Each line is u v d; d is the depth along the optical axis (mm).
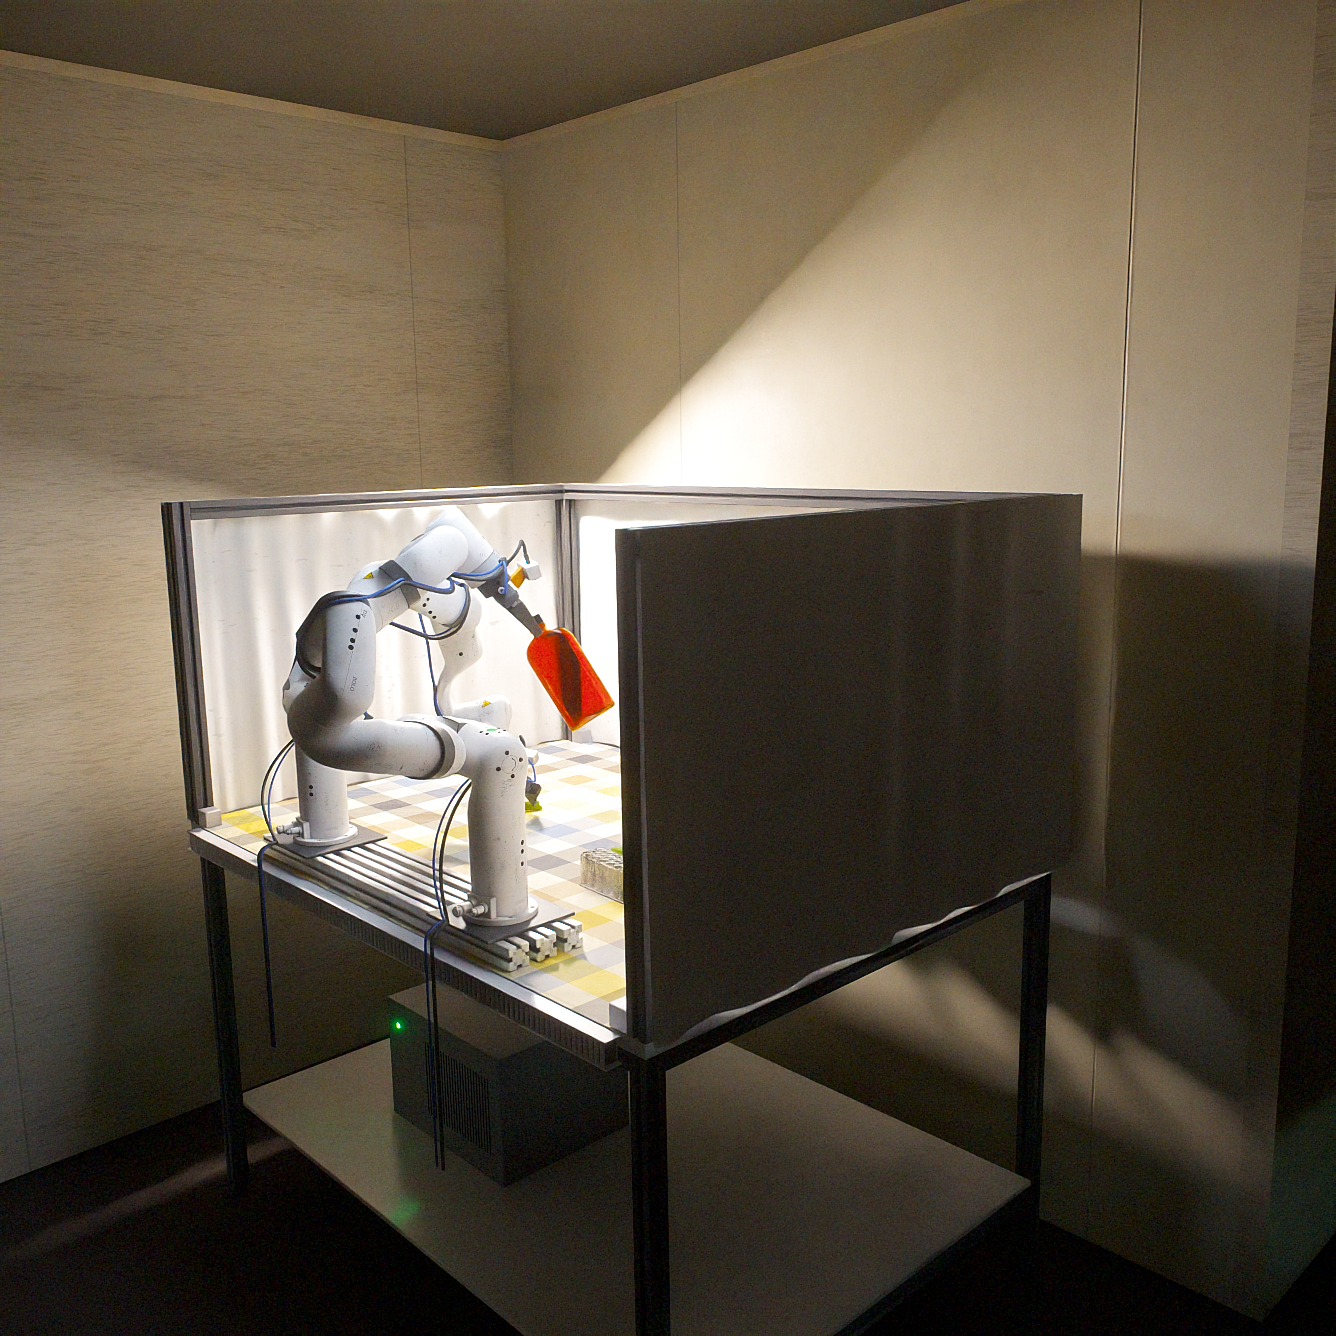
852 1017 3166
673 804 1708
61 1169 3113
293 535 2950
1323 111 2134
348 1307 2597
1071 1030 2719
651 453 3418
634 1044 1771
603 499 3295
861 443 2913
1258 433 2279
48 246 2890
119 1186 3037
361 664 1876
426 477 3654
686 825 1739
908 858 2128
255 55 2849
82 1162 3142
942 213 2682
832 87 2841
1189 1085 2541
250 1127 3290
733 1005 1857
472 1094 2636
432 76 3037
